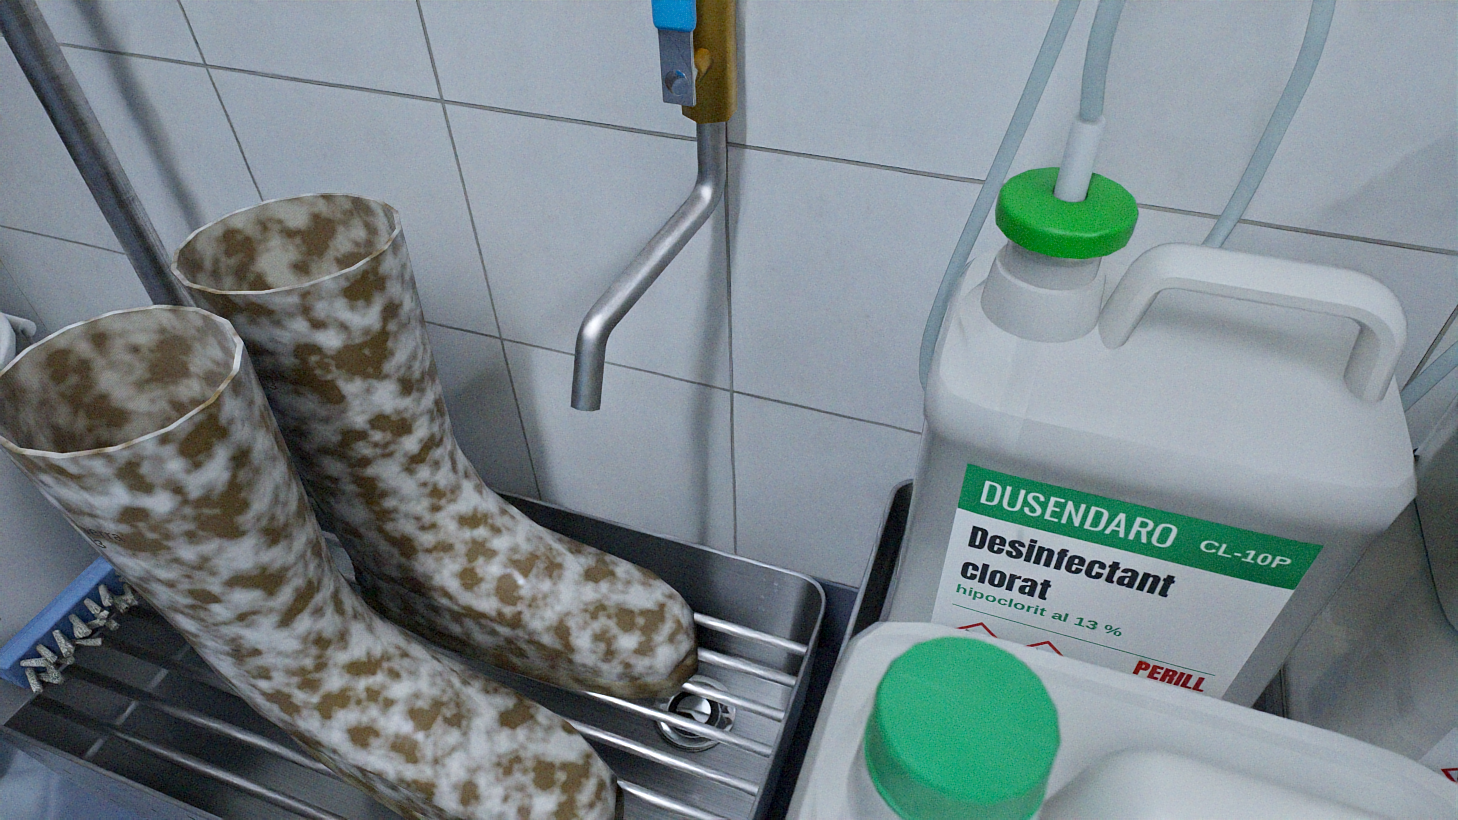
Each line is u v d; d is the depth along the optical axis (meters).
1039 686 0.216
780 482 0.742
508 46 0.561
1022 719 0.210
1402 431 0.351
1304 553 0.356
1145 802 0.204
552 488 0.862
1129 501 0.369
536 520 0.832
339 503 0.645
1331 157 0.442
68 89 0.627
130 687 0.742
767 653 0.832
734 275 0.617
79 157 0.654
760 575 0.768
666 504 0.815
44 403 0.491
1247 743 0.260
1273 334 0.392
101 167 0.663
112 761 0.792
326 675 0.571
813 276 0.595
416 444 0.617
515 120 0.596
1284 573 0.365
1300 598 0.375
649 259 0.518
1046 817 0.232
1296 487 0.337
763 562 0.761
